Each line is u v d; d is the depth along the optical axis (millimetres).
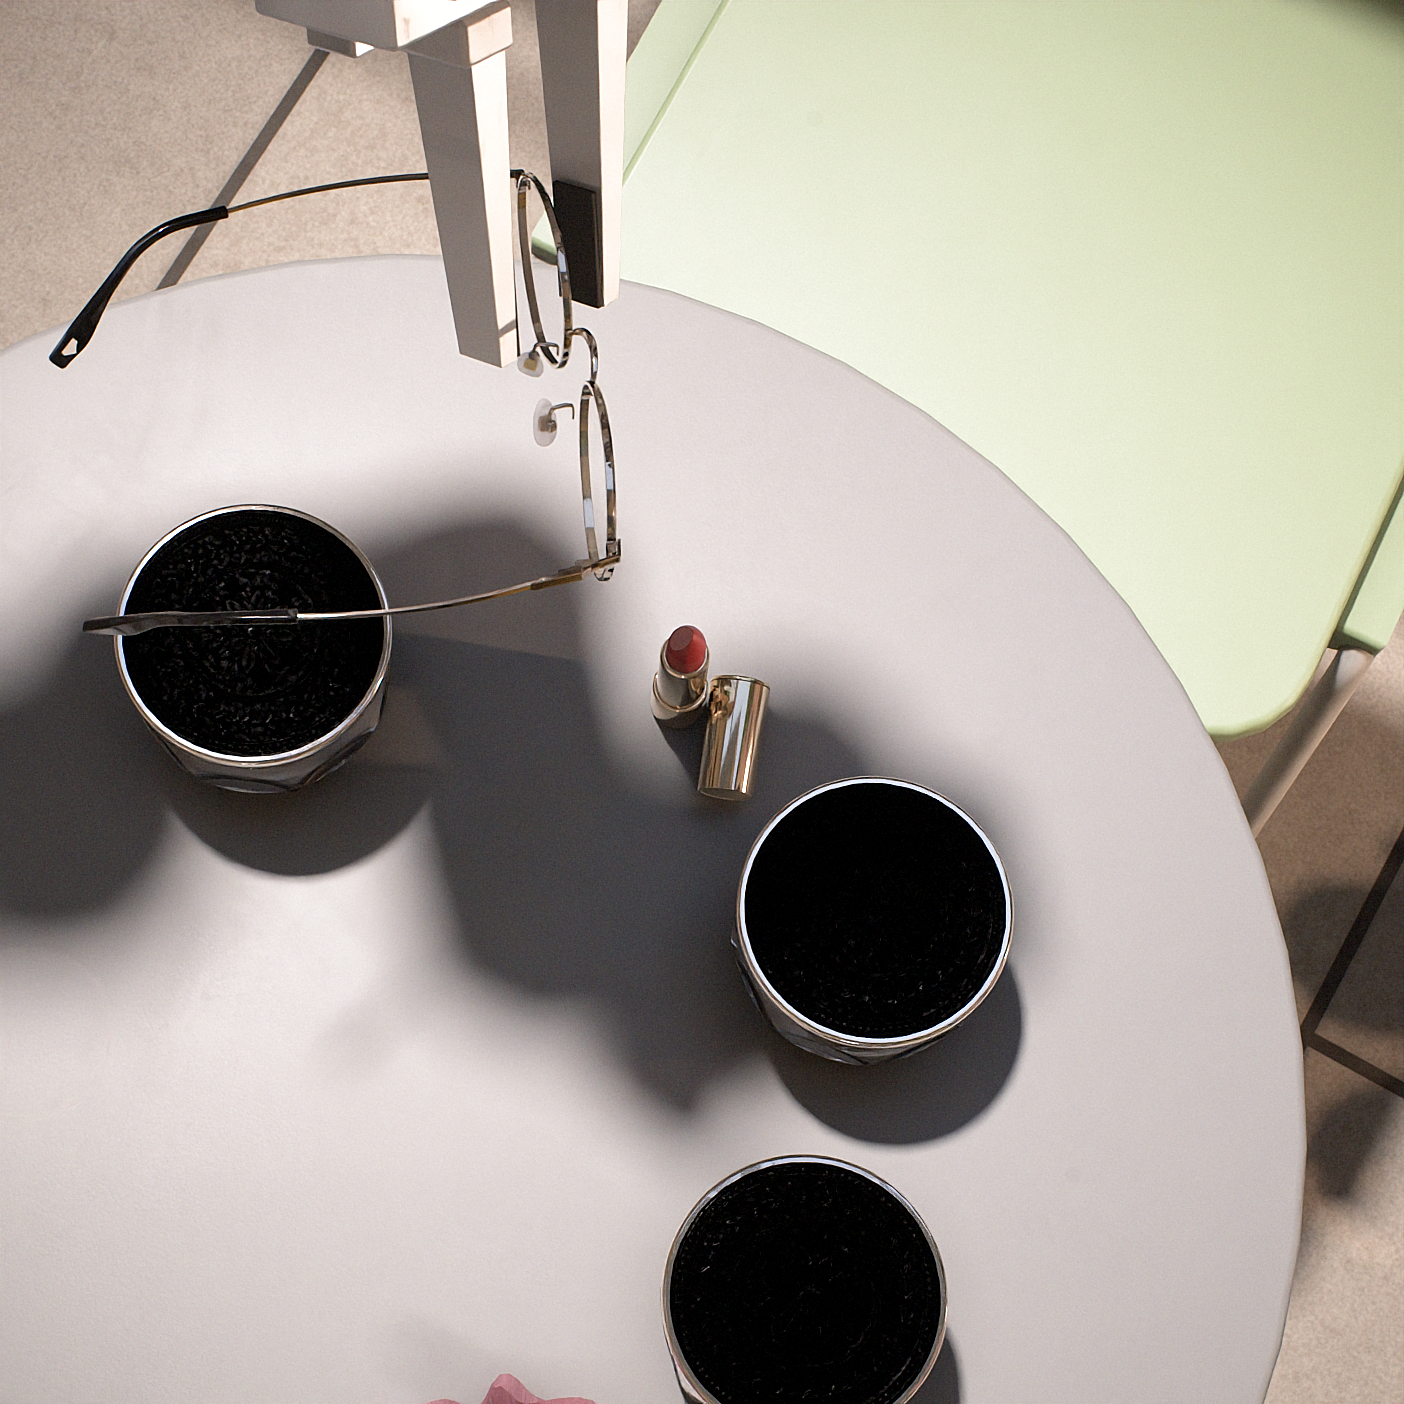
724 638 1127
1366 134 1501
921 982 1042
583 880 1102
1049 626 1135
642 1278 1069
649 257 1464
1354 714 1921
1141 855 1116
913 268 1470
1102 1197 1085
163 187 1963
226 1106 1076
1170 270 1478
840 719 1122
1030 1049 1096
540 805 1108
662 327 1155
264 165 1970
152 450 1133
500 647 1122
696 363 1153
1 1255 1059
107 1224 1064
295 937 1092
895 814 1056
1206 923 1111
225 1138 1073
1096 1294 1077
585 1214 1074
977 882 1052
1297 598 1441
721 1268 1015
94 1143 1070
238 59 1987
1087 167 1488
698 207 1472
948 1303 1073
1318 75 1507
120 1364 1053
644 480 1140
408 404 1142
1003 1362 1069
